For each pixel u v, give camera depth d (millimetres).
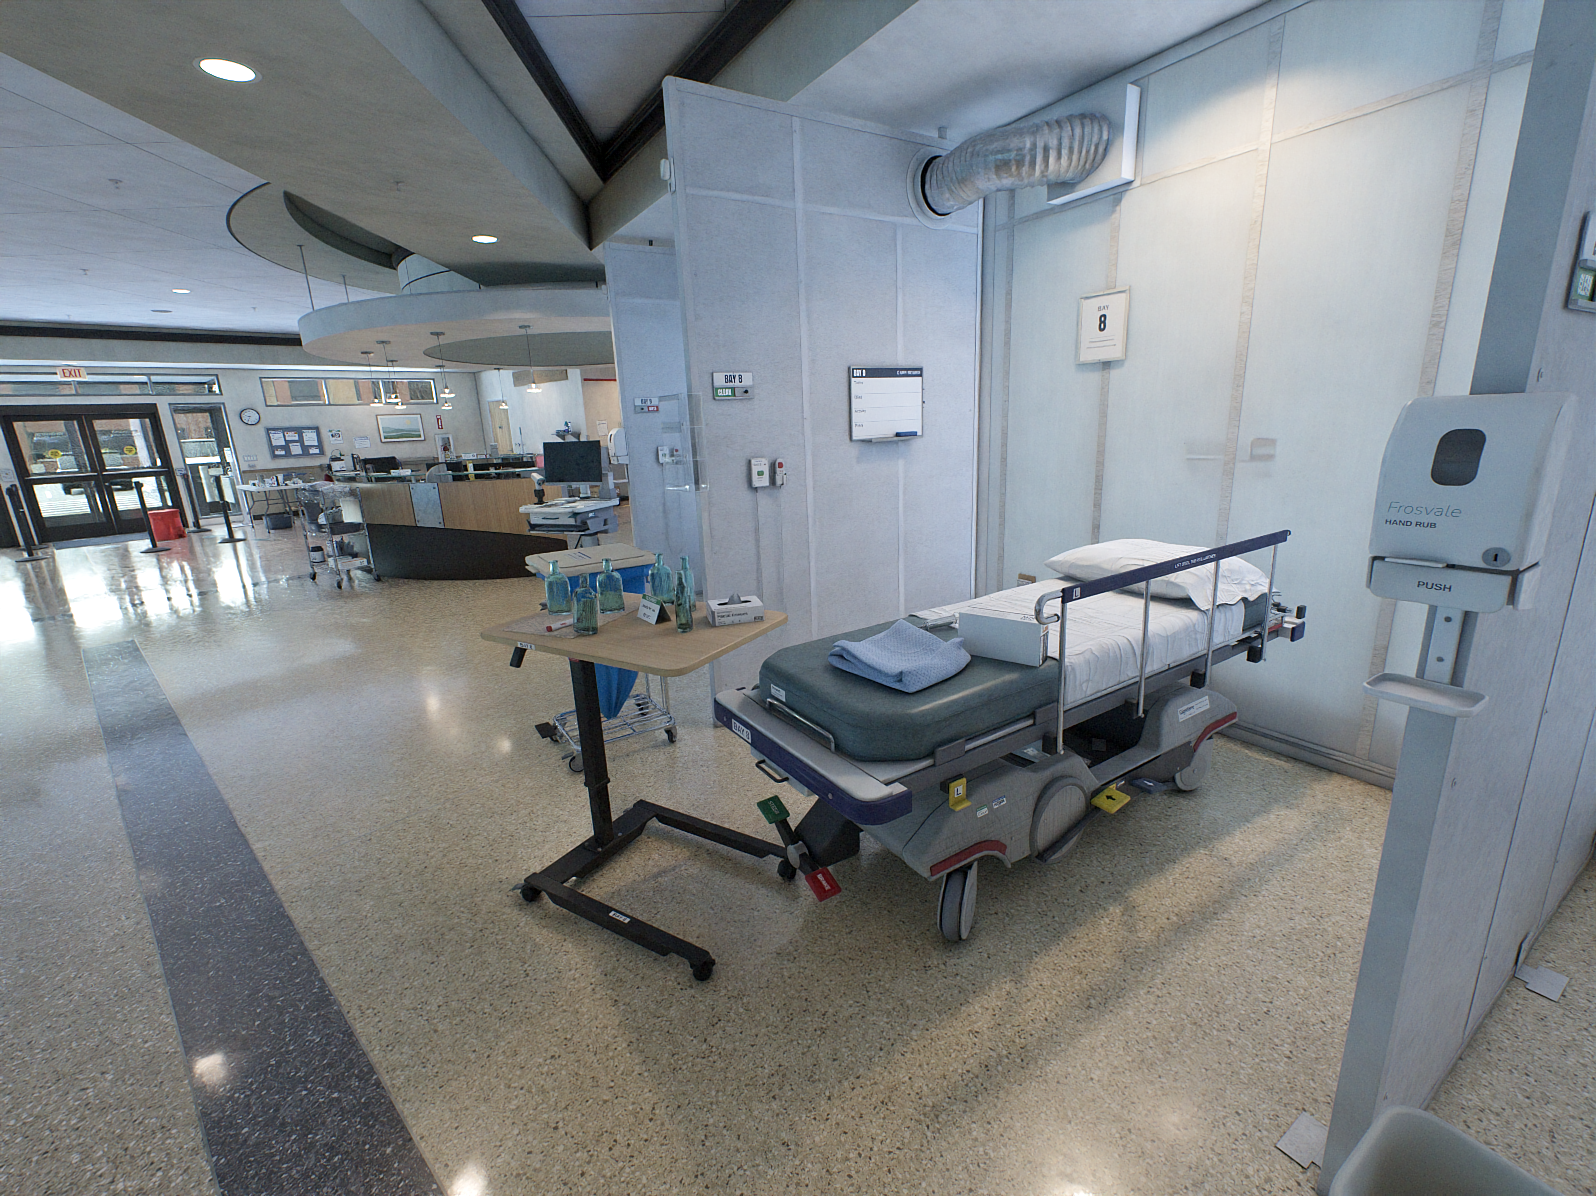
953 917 1823
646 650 1728
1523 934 1696
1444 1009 1338
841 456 3410
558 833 2505
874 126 3161
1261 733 2868
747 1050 1607
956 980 1777
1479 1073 1473
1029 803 1992
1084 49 2710
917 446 3663
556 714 3551
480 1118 1477
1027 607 2446
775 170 2946
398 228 4618
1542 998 1645
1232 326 2715
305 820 2670
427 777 2960
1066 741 2584
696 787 2777
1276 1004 1663
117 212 5683
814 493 3363
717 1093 1508
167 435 12113
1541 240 838
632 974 1846
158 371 11919
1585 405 1063
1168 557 2497
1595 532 1272
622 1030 1676
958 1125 1416
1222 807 2473
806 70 2888
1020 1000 1708
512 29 3058
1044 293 3392
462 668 4314
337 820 2659
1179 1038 1586
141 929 2107
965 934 1867
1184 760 2431
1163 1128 1392
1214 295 2751
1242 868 2148
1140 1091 1468
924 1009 1695
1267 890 2048
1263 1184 1284
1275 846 2246
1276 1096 1445
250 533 11282
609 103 4174
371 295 9473
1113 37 2631
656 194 4289
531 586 6493
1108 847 2280
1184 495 2985
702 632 1854
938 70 2822
